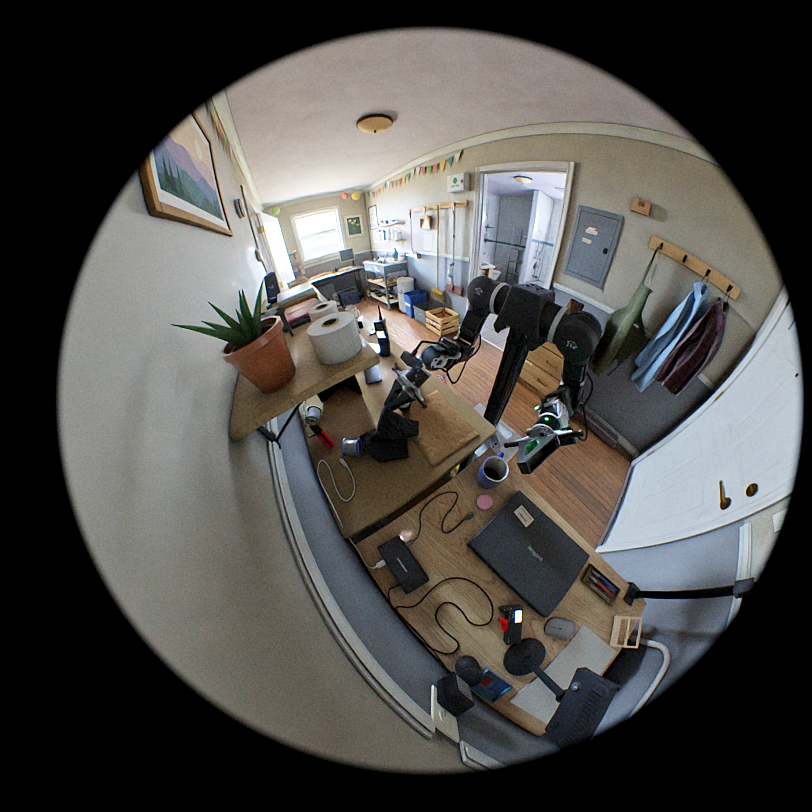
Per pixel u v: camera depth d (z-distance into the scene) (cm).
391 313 315.4
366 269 314.2
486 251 405.9
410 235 235.8
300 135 42.5
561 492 115.3
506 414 165.8
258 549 14.3
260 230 120.5
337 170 127.9
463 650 23.4
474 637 25.8
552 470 127.8
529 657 18.2
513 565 36.5
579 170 53.3
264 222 119.7
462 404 71.6
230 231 33.9
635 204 41.8
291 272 224.8
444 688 11.3
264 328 23.4
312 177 125.8
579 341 34.0
